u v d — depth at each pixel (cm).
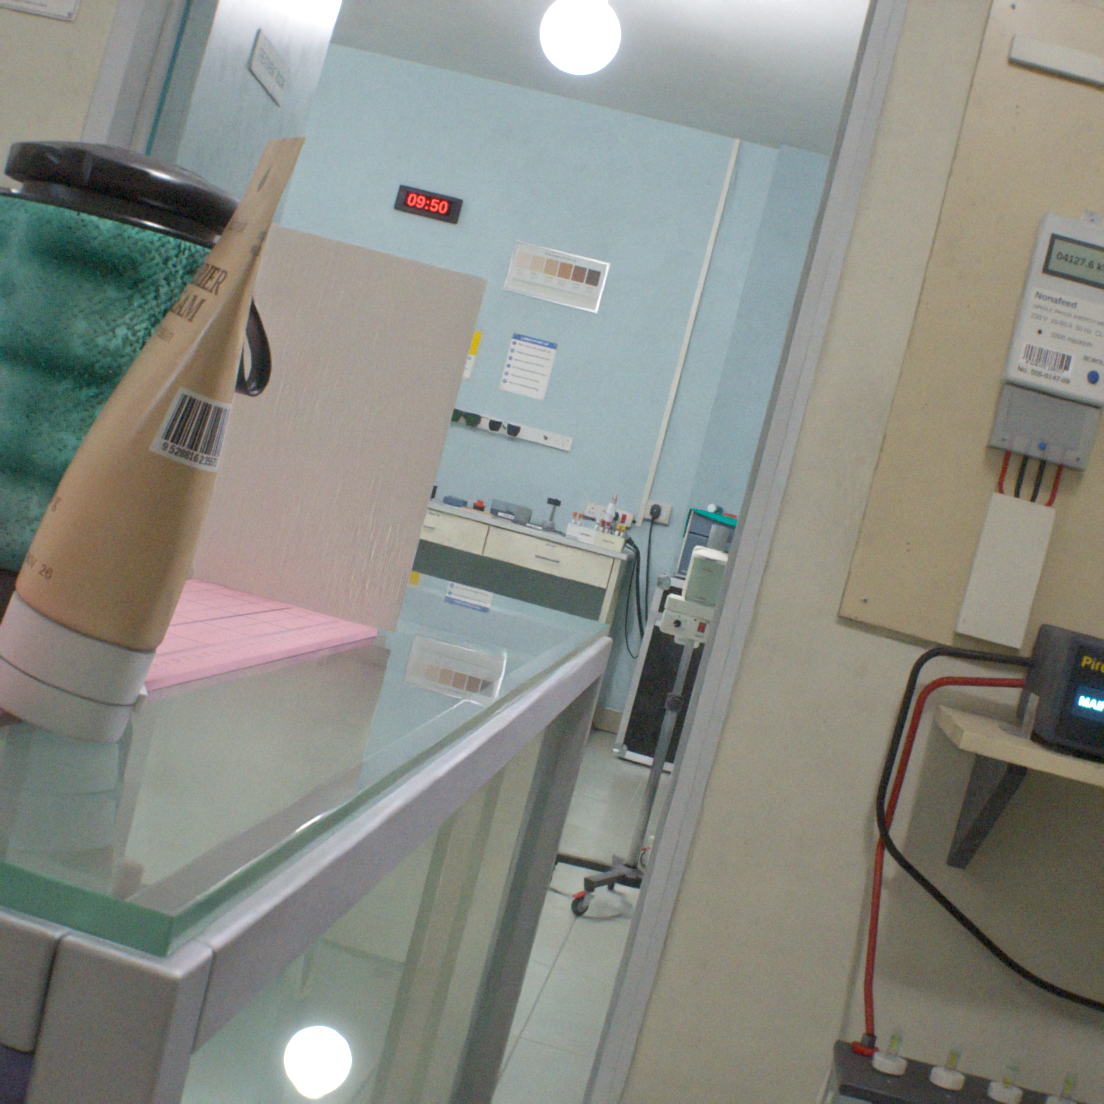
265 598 78.6
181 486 40.7
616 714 852.3
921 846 252.2
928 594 250.2
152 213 47.9
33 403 46.5
